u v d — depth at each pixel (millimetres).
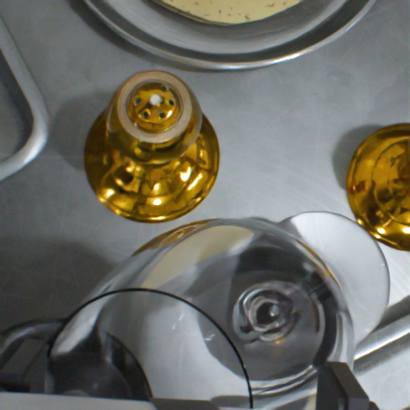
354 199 517
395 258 520
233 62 502
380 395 505
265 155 515
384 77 537
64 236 486
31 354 226
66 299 481
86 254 487
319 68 530
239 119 516
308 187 517
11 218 482
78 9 507
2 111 489
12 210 482
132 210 490
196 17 514
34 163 489
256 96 520
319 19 534
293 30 529
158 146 416
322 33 524
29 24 500
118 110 414
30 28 500
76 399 178
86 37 506
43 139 457
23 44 498
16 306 475
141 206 489
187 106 421
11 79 469
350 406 219
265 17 514
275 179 514
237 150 513
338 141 525
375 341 475
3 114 489
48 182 489
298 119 522
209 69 517
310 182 518
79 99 499
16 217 482
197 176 496
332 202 518
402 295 518
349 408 219
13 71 460
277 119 520
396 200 509
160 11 516
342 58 534
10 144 487
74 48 503
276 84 523
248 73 521
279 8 515
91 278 485
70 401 174
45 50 500
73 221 488
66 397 179
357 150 524
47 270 481
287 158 517
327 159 522
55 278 481
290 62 527
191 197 497
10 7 500
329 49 533
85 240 488
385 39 541
